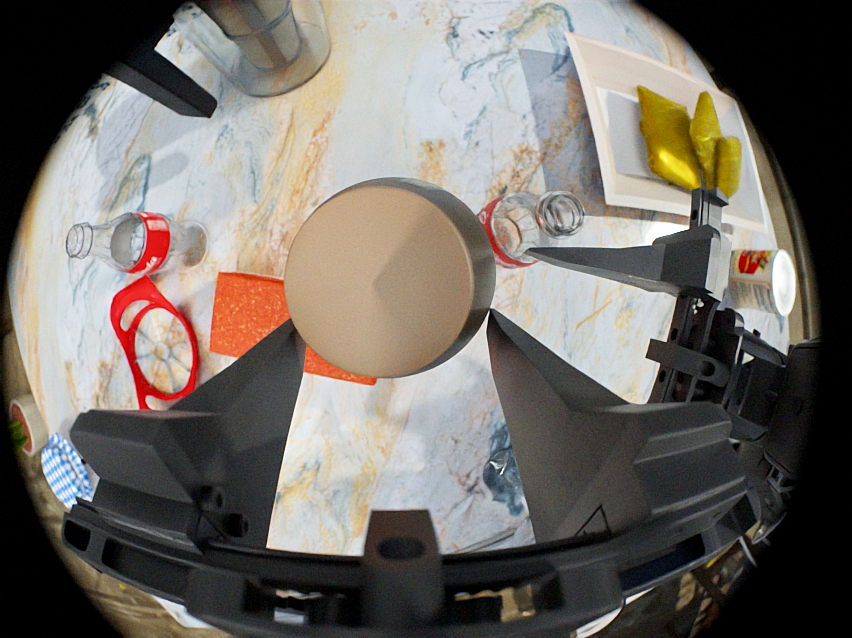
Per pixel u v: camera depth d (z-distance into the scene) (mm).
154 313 331
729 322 116
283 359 104
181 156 304
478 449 367
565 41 290
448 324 93
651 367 359
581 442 72
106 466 53
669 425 52
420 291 92
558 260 139
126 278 324
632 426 55
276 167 313
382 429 360
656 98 264
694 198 132
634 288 343
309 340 99
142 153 298
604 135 276
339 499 373
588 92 262
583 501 70
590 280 341
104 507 52
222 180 312
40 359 333
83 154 287
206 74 285
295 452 362
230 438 75
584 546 61
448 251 89
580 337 350
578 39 249
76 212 303
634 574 56
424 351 96
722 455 51
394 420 359
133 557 54
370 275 93
